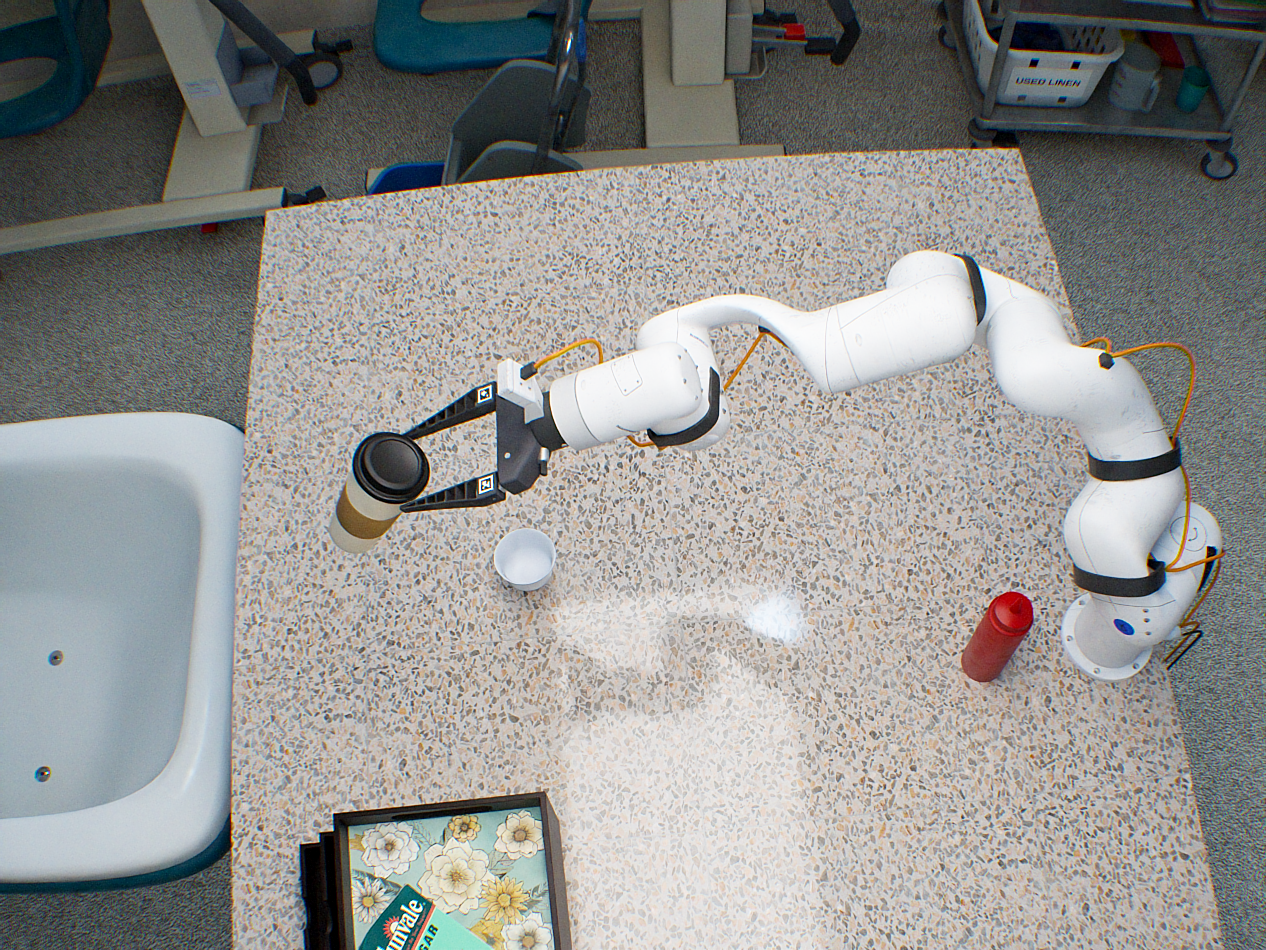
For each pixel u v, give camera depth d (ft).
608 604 5.298
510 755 5.061
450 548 5.394
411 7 8.411
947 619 5.273
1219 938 4.769
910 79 10.101
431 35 8.272
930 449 5.569
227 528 6.042
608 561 5.369
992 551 5.387
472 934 4.312
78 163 9.891
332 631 5.256
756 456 5.553
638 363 3.822
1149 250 9.443
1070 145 9.848
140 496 6.432
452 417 4.222
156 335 9.162
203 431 6.249
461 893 4.494
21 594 7.293
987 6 9.570
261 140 9.899
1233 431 8.834
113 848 5.451
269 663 5.203
